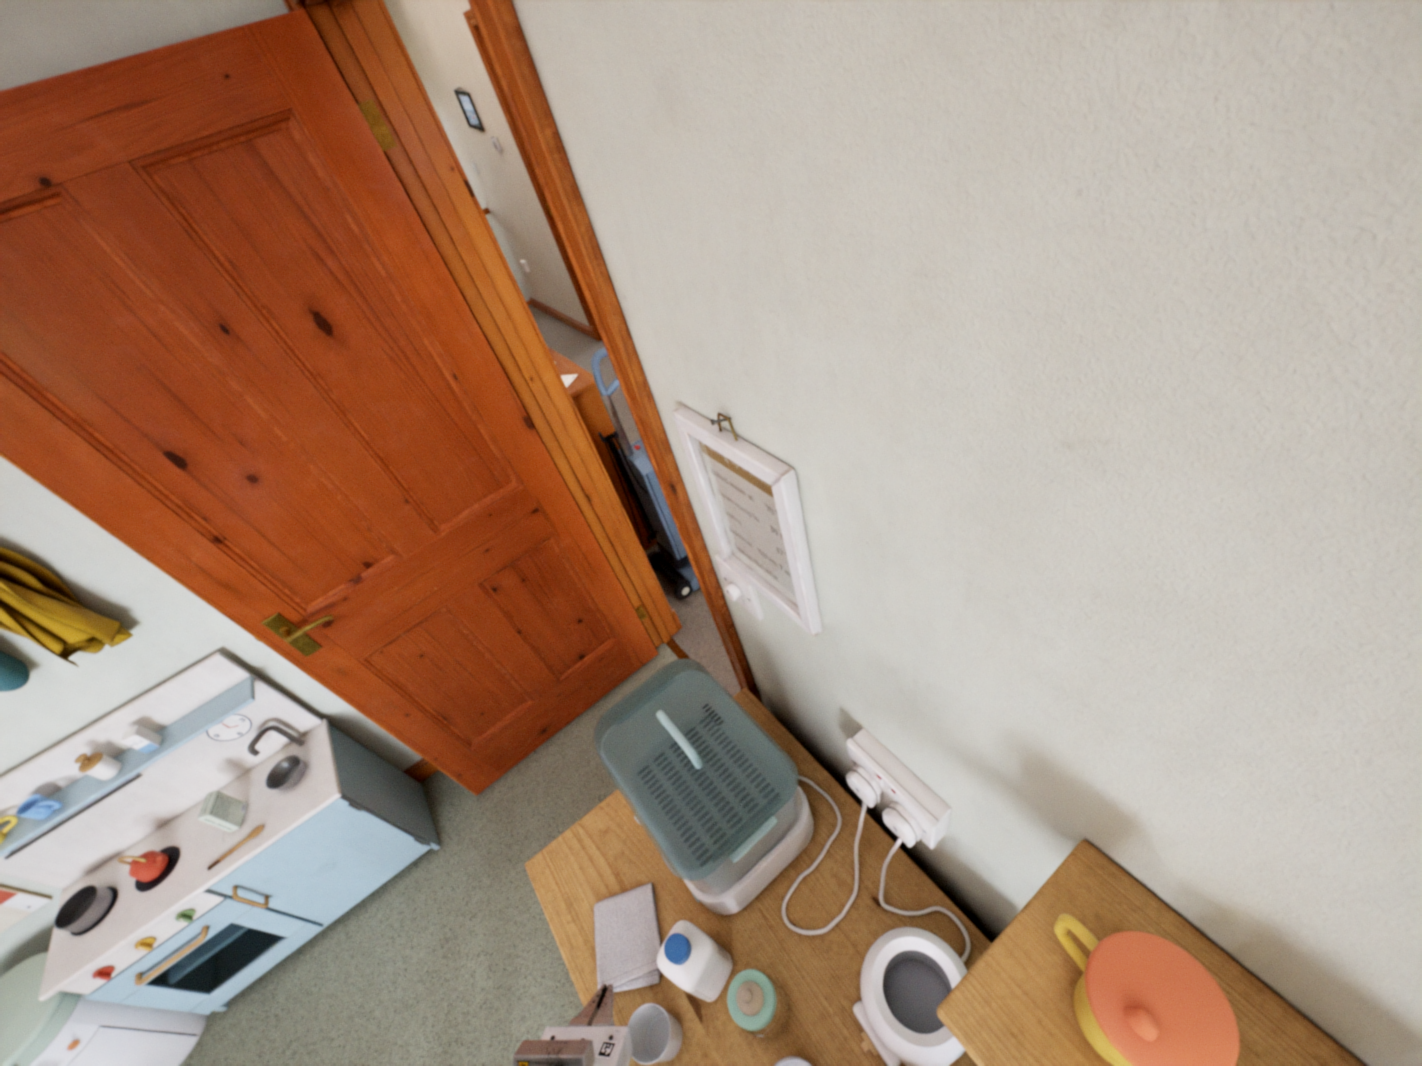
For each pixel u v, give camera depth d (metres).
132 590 1.376
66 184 0.892
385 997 1.693
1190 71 0.172
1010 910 0.723
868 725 0.756
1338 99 0.153
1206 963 0.403
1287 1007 0.380
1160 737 0.340
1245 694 0.277
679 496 0.803
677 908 0.902
